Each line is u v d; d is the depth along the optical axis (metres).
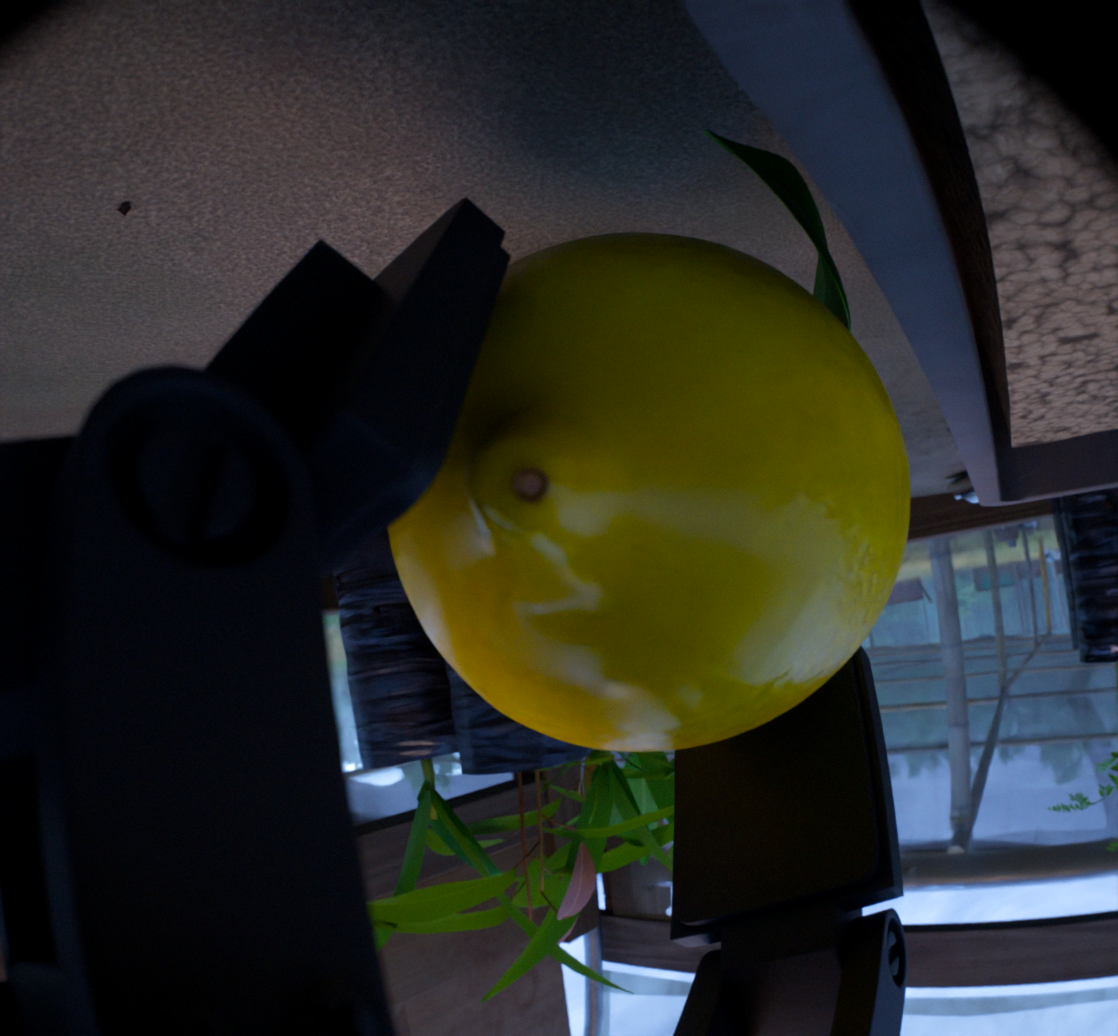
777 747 0.093
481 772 0.353
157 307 0.142
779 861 0.083
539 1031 0.866
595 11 0.074
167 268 0.127
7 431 0.181
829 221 0.136
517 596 0.059
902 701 6.960
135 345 0.158
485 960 0.816
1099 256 0.058
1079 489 0.165
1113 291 0.067
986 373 0.177
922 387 0.259
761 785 0.092
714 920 0.087
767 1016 0.079
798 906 0.080
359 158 0.105
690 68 0.088
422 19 0.072
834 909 0.076
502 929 0.843
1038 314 0.082
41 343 0.141
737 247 0.151
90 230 0.104
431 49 0.079
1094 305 0.073
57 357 0.151
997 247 0.064
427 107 0.094
